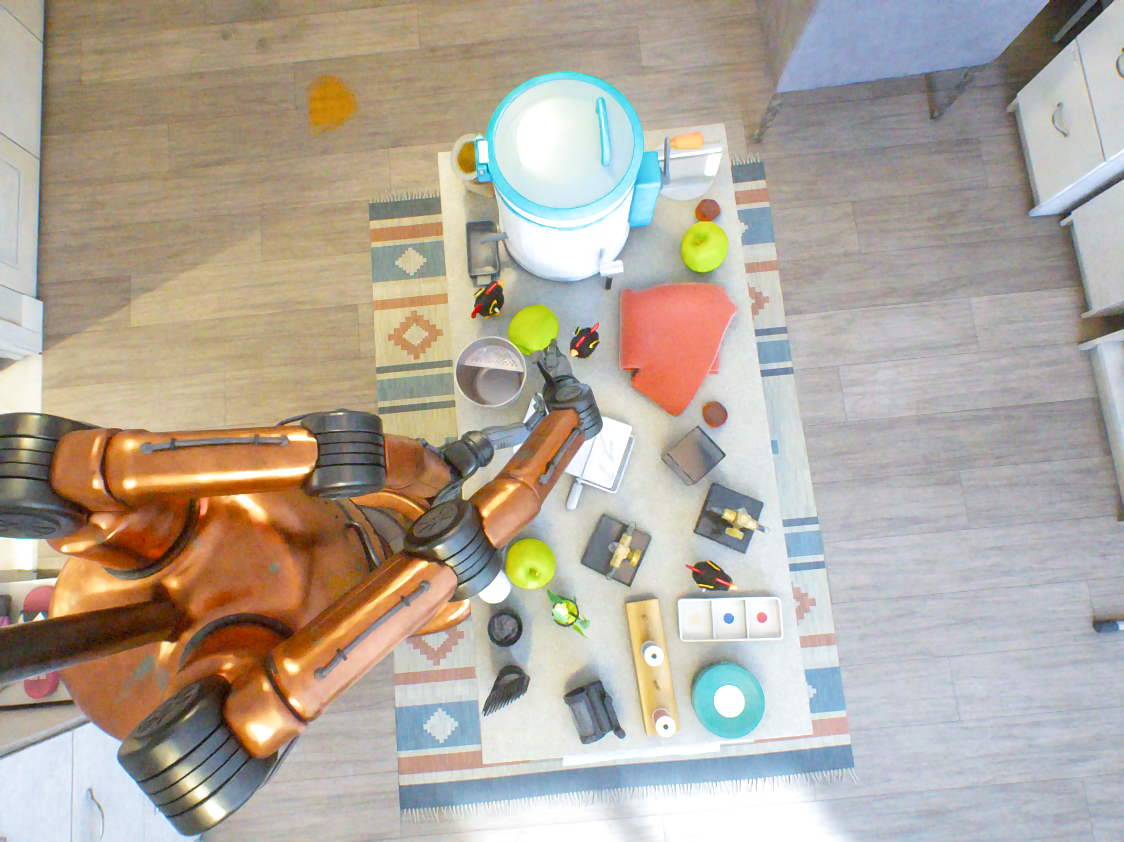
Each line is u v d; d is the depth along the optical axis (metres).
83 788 1.506
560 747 1.198
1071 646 2.066
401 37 2.446
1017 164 2.310
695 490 1.262
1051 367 2.200
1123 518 2.121
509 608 1.238
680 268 1.330
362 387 2.249
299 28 2.463
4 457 0.658
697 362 1.283
